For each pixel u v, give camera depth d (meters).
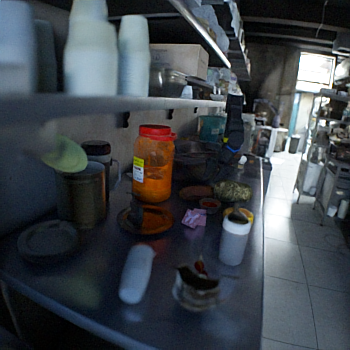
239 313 0.457
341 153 2.519
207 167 1.017
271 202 3.185
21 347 0.333
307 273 1.814
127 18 0.469
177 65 0.890
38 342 0.795
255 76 6.636
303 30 4.811
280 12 4.065
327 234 2.436
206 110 2.923
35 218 0.728
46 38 0.483
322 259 2.000
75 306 0.438
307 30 4.778
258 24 5.146
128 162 1.269
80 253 0.597
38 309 0.786
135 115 1.242
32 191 0.700
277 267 1.882
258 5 4.165
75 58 0.356
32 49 0.361
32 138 0.274
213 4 1.395
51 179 0.769
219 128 2.710
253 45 6.405
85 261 0.570
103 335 0.414
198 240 0.705
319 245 2.222
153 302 0.472
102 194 0.721
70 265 0.549
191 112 2.278
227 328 0.421
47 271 0.519
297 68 6.167
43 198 0.748
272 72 6.439
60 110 0.294
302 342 1.205
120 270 0.554
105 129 1.013
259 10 4.189
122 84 0.504
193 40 0.995
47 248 0.564
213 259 0.624
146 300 0.475
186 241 0.696
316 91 8.790
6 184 0.606
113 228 0.727
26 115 0.247
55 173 0.662
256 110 6.896
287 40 5.687
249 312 0.460
